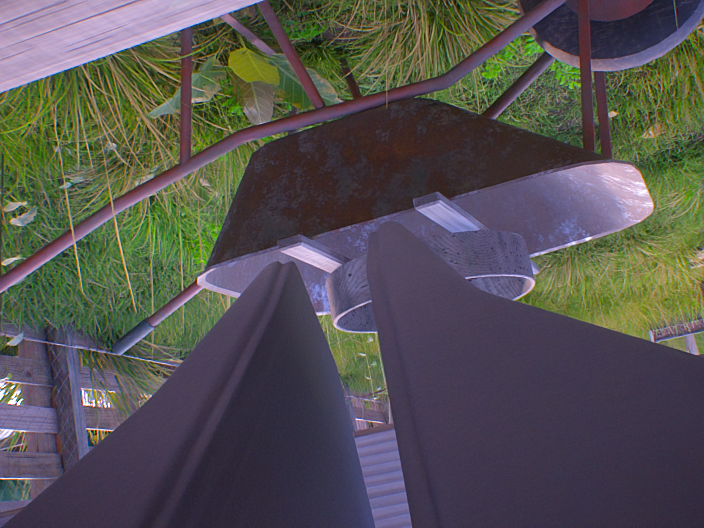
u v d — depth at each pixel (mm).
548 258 4771
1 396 4572
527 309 52
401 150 1720
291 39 2082
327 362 86
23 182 2462
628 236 4595
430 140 1709
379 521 413
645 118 3142
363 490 81
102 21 511
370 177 1709
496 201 2098
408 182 1669
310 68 2331
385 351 55
